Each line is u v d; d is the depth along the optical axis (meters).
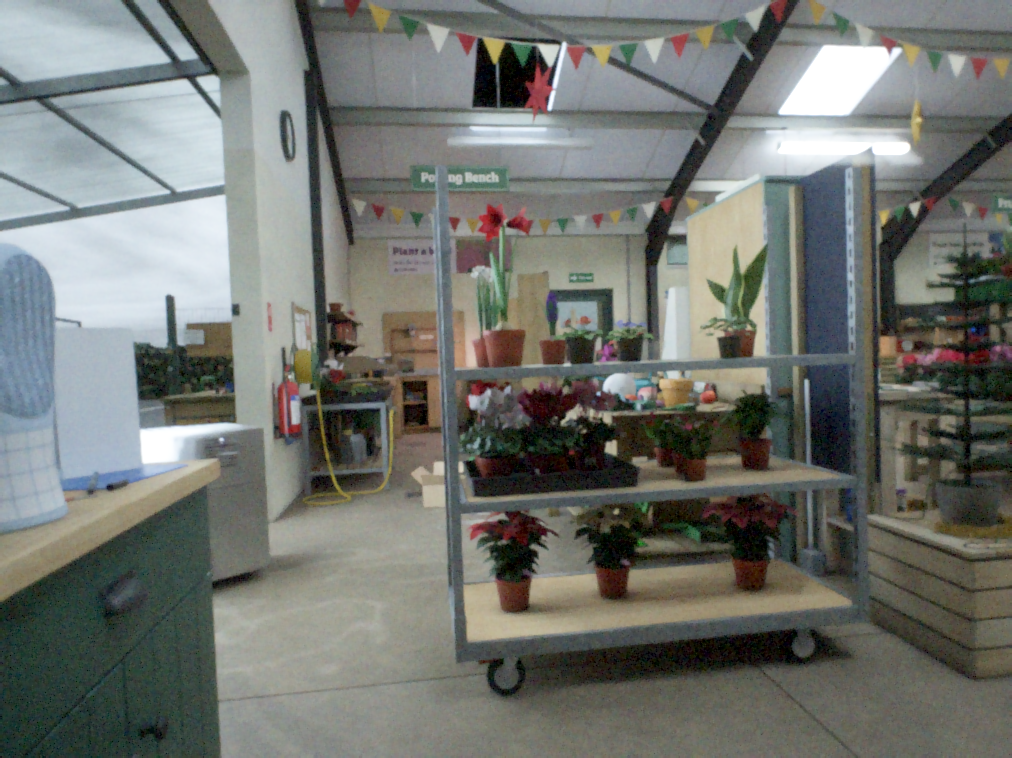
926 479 5.097
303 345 5.820
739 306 2.461
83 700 0.781
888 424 2.692
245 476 3.213
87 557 0.801
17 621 0.661
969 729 1.795
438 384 9.579
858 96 8.305
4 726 0.635
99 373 1.126
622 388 3.334
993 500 2.226
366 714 1.985
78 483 1.025
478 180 6.698
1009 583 2.062
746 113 8.328
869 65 7.856
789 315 3.226
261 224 4.503
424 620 2.689
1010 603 2.065
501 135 8.336
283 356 5.000
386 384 6.650
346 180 8.904
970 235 11.357
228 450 3.155
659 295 10.621
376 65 7.122
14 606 0.657
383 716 1.971
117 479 1.050
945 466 2.734
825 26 7.133
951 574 2.119
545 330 6.585
